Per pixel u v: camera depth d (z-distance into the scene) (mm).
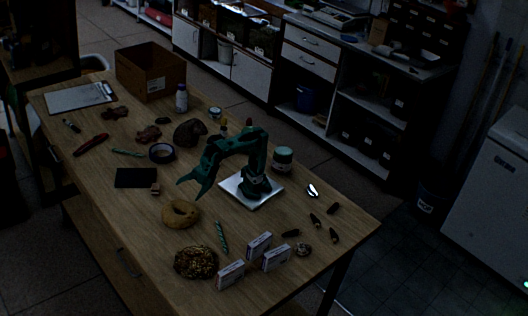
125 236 1150
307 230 1265
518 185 1982
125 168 1383
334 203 1354
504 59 2265
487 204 2168
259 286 1072
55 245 2085
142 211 1242
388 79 2807
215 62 4007
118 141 1519
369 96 2878
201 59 4030
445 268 2288
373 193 2811
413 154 2888
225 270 1028
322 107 3511
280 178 1460
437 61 2518
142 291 1730
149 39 4611
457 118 2836
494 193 2114
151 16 4813
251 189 1315
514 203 2027
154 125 1637
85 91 1789
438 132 2997
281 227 1263
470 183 2222
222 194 1354
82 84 1842
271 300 1039
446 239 2497
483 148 2096
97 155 1434
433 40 2558
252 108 3565
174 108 1762
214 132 1647
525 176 1935
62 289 1867
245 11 3691
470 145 2648
